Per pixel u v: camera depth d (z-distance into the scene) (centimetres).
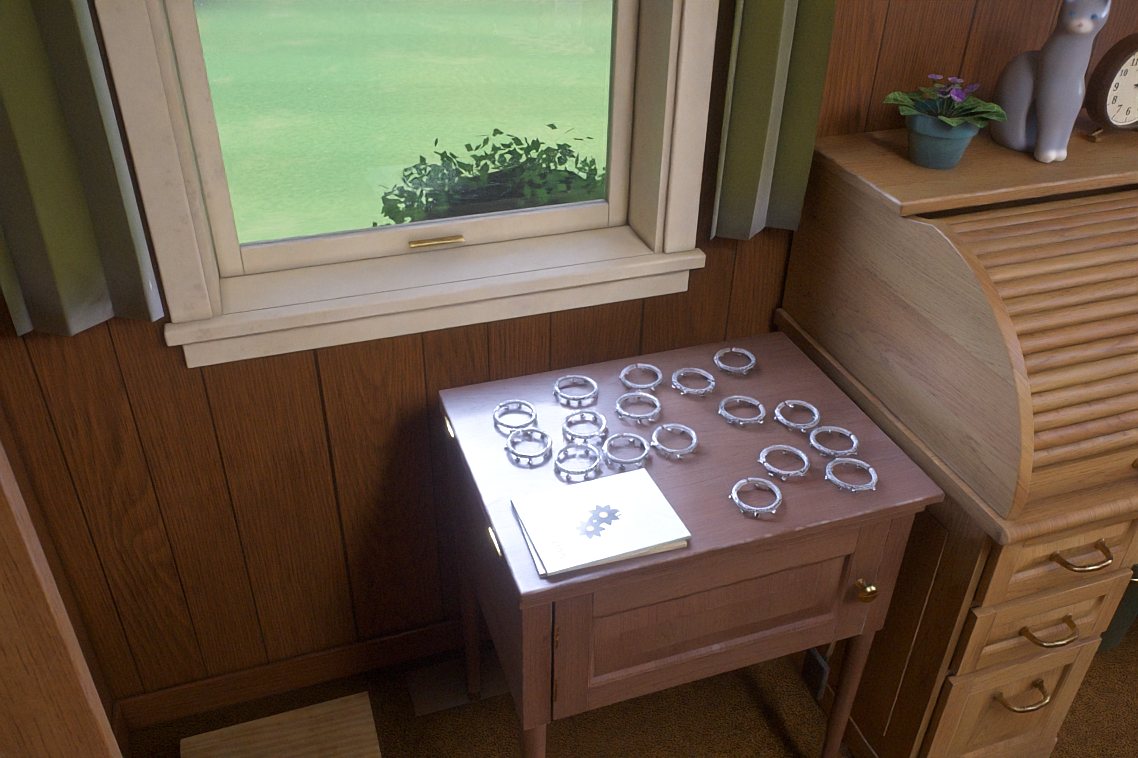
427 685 207.1
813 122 165.0
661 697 206.1
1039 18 178.7
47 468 160.7
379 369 171.8
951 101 164.6
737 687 208.6
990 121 172.9
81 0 120.8
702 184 173.6
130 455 164.5
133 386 158.0
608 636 139.1
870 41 169.4
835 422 158.1
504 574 138.2
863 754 190.9
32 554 56.0
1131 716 204.4
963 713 171.8
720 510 139.6
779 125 167.1
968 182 157.8
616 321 183.5
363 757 173.5
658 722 200.8
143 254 140.0
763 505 140.7
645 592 135.9
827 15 155.6
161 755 192.1
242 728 178.0
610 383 166.3
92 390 156.0
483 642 217.5
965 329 142.8
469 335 174.3
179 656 191.7
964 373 144.6
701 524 137.0
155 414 162.0
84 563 172.9
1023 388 135.2
